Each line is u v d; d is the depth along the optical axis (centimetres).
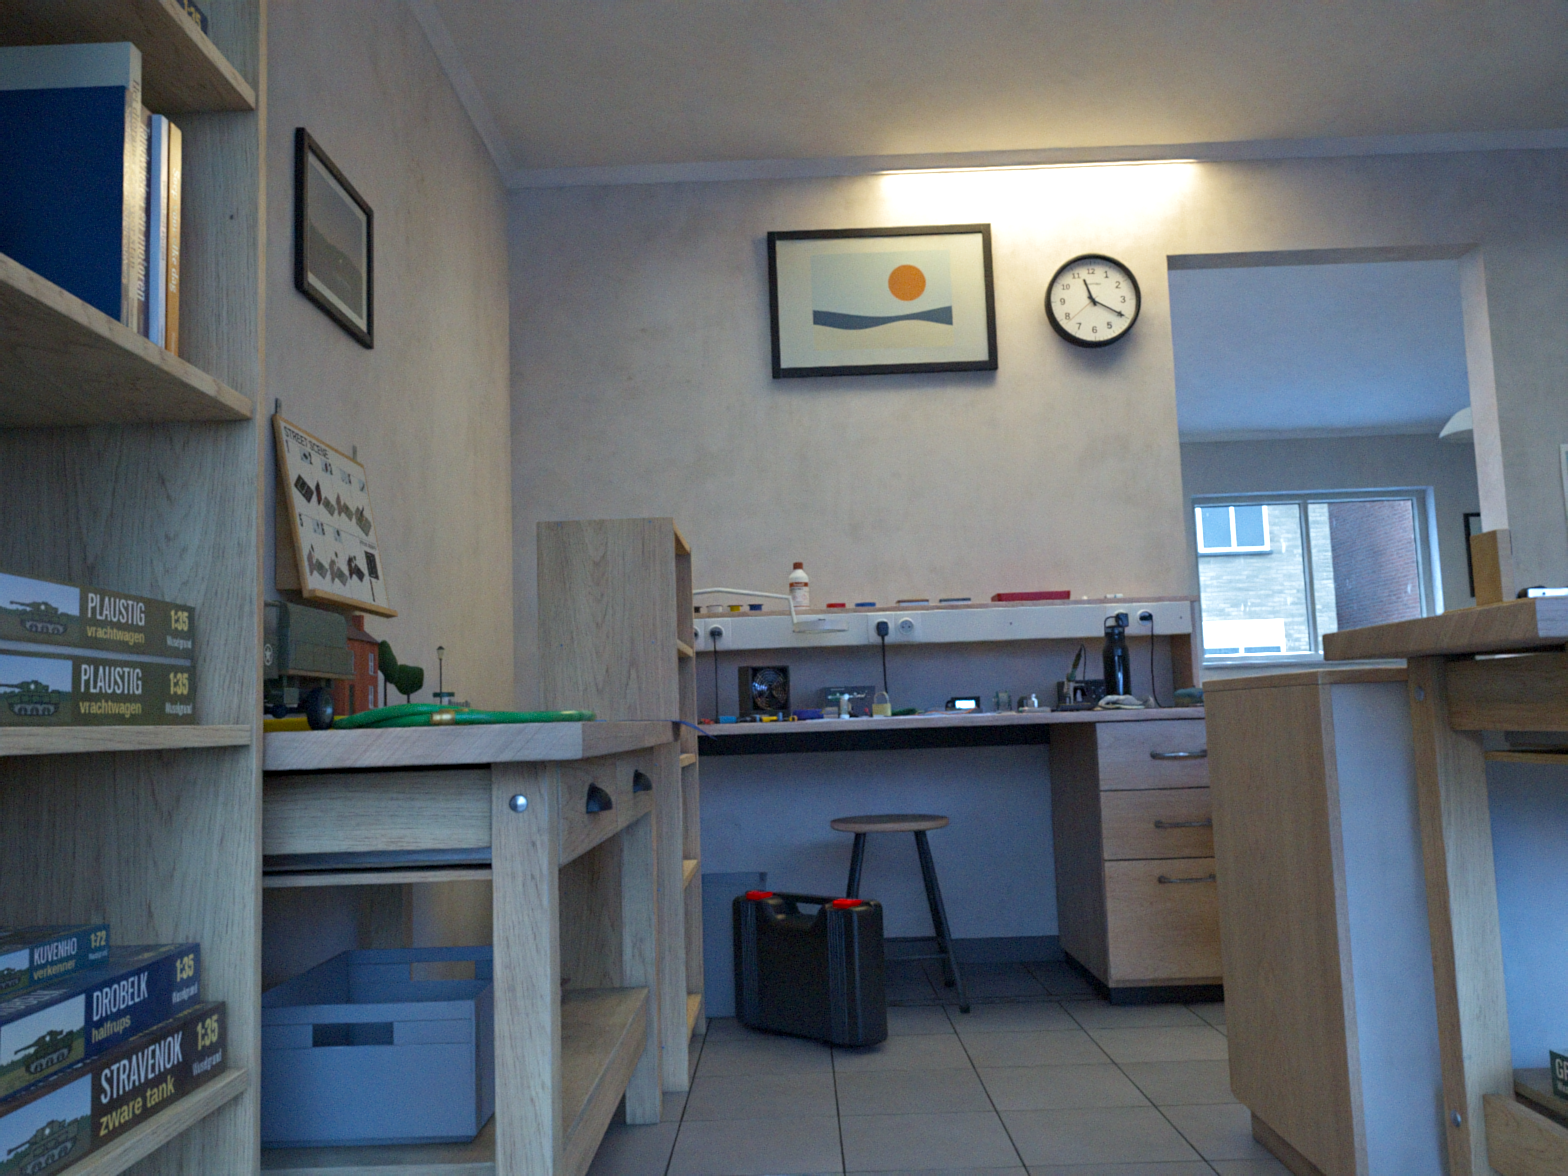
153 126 121.4
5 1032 93.7
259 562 134.1
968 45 342.3
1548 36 348.3
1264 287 549.8
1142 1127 228.9
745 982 309.3
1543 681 147.7
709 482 401.7
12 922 129.9
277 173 223.0
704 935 326.2
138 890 130.0
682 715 316.5
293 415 226.3
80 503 134.2
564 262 409.6
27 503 134.3
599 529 273.3
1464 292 417.7
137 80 117.8
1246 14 331.8
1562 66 365.2
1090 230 408.4
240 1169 127.1
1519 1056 177.3
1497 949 166.4
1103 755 326.1
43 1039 98.5
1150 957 320.9
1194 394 734.1
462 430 344.2
